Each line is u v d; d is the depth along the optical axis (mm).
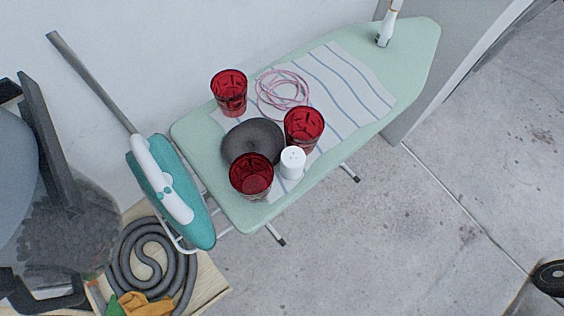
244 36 755
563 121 1722
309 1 805
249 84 699
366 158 1585
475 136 1658
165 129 835
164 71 661
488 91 1830
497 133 1672
